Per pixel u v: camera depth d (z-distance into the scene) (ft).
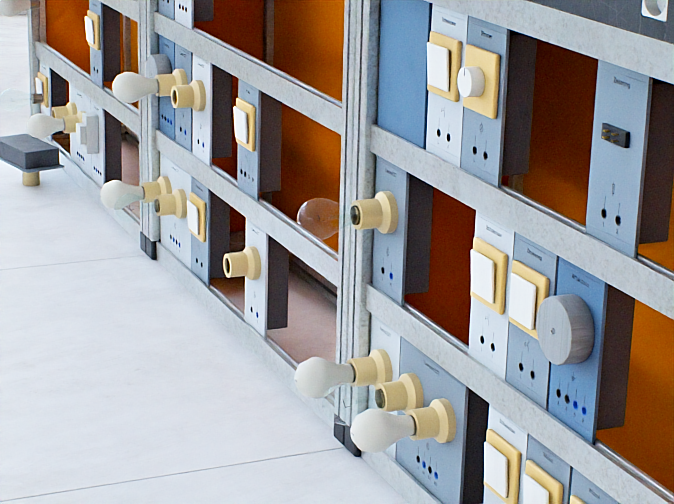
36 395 8.827
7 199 12.522
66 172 13.308
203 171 10.031
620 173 5.784
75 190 12.816
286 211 11.135
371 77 7.588
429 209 7.537
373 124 7.650
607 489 6.026
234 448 8.229
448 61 6.833
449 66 6.862
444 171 7.001
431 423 7.182
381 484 7.871
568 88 7.604
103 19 11.996
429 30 7.073
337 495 7.745
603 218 5.913
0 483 7.782
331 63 10.162
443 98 6.999
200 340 9.693
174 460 8.076
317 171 10.549
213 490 7.764
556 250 6.197
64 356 9.390
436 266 8.087
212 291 10.148
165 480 7.856
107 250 11.343
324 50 10.245
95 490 7.734
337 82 10.105
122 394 8.869
